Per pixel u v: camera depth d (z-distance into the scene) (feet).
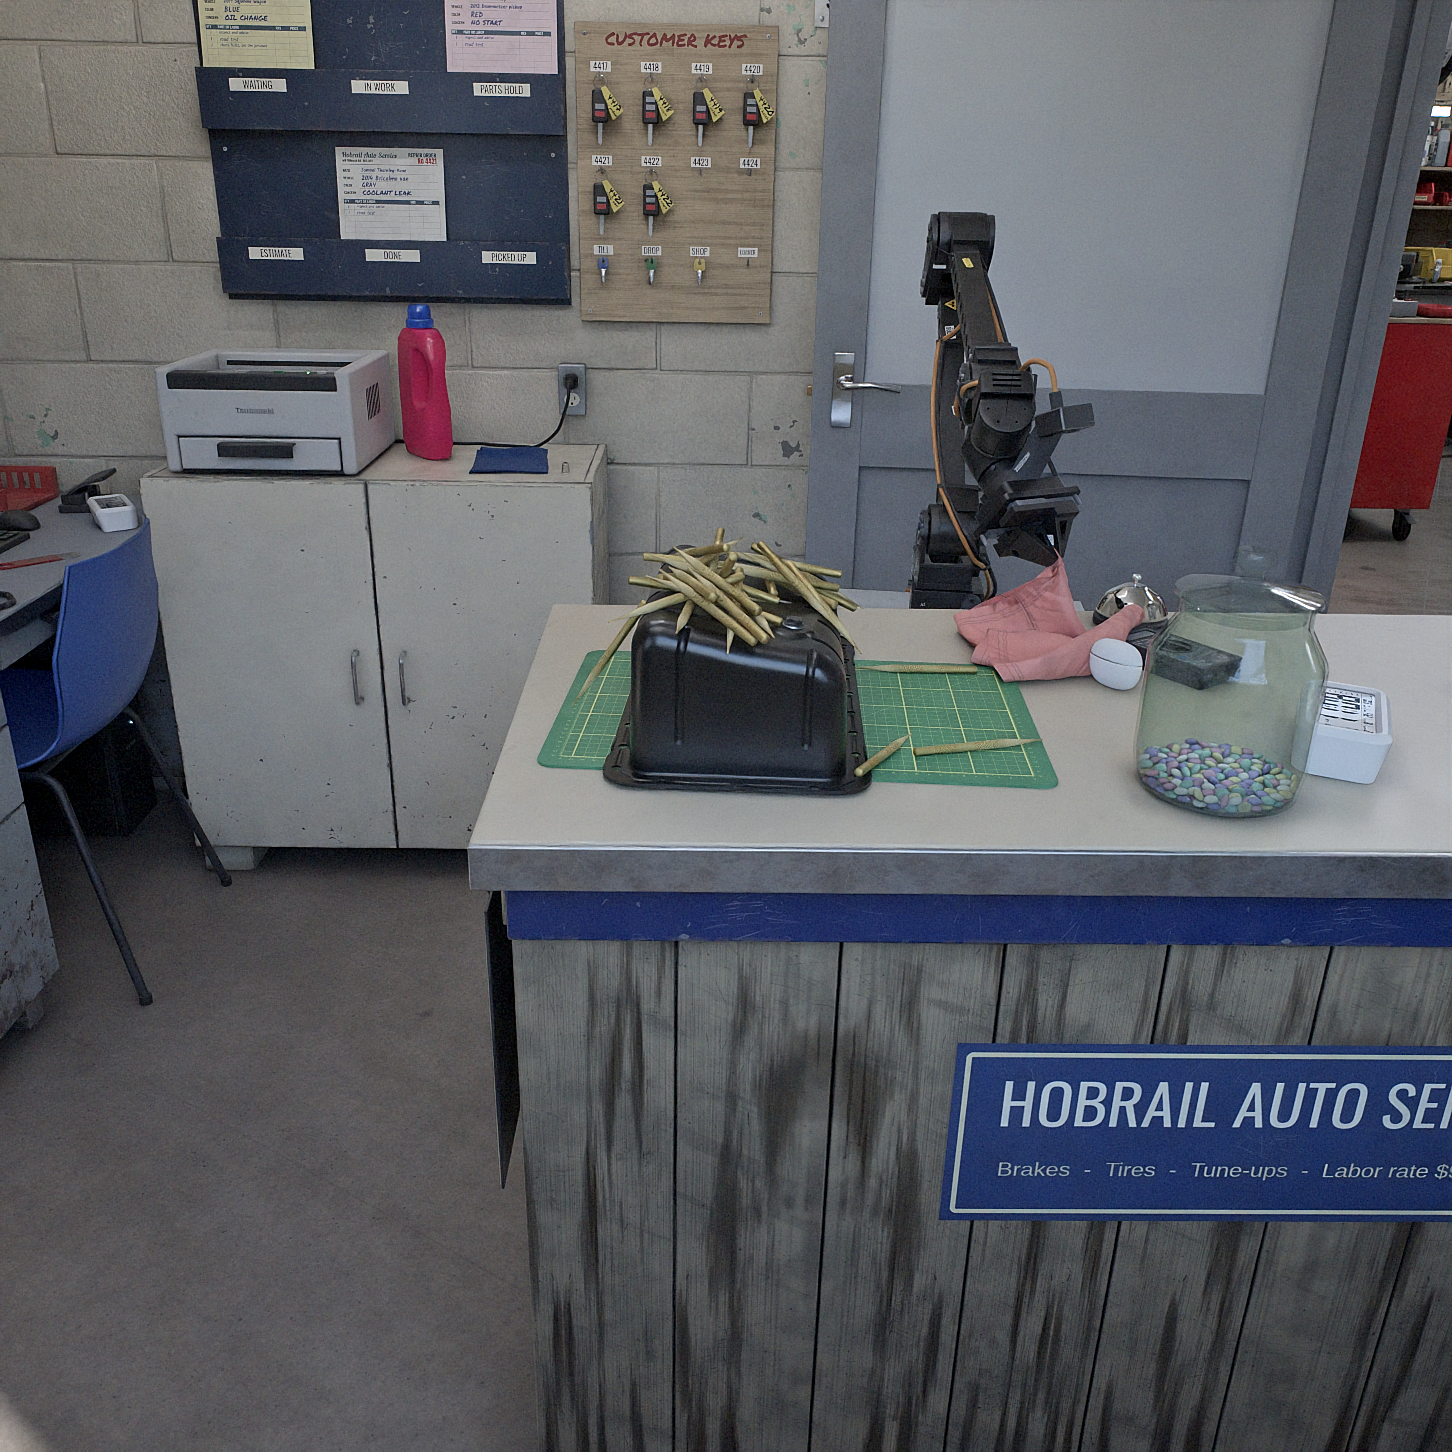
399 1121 6.720
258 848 9.194
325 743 8.655
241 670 8.445
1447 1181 3.890
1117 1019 3.648
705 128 8.451
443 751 8.689
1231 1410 4.258
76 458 9.286
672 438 9.277
